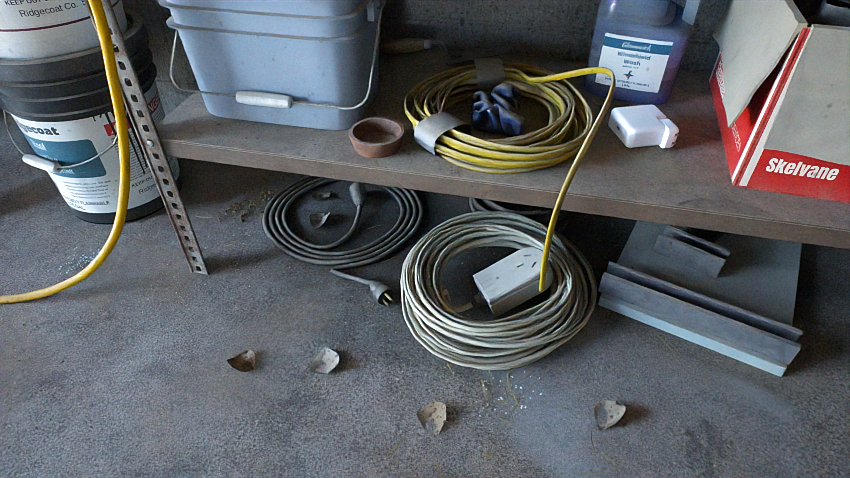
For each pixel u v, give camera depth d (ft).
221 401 2.790
